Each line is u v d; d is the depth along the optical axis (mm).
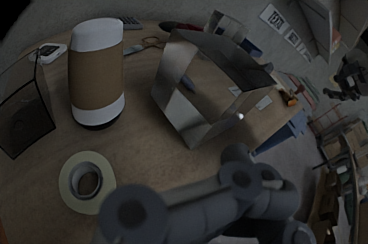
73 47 58
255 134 257
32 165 86
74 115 113
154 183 147
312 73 2847
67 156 113
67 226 90
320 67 2586
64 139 116
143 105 178
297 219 1660
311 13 410
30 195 76
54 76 125
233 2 364
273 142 796
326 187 1959
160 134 173
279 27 625
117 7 207
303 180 2079
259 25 565
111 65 89
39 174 89
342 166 2645
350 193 2793
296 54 1192
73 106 103
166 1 270
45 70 117
